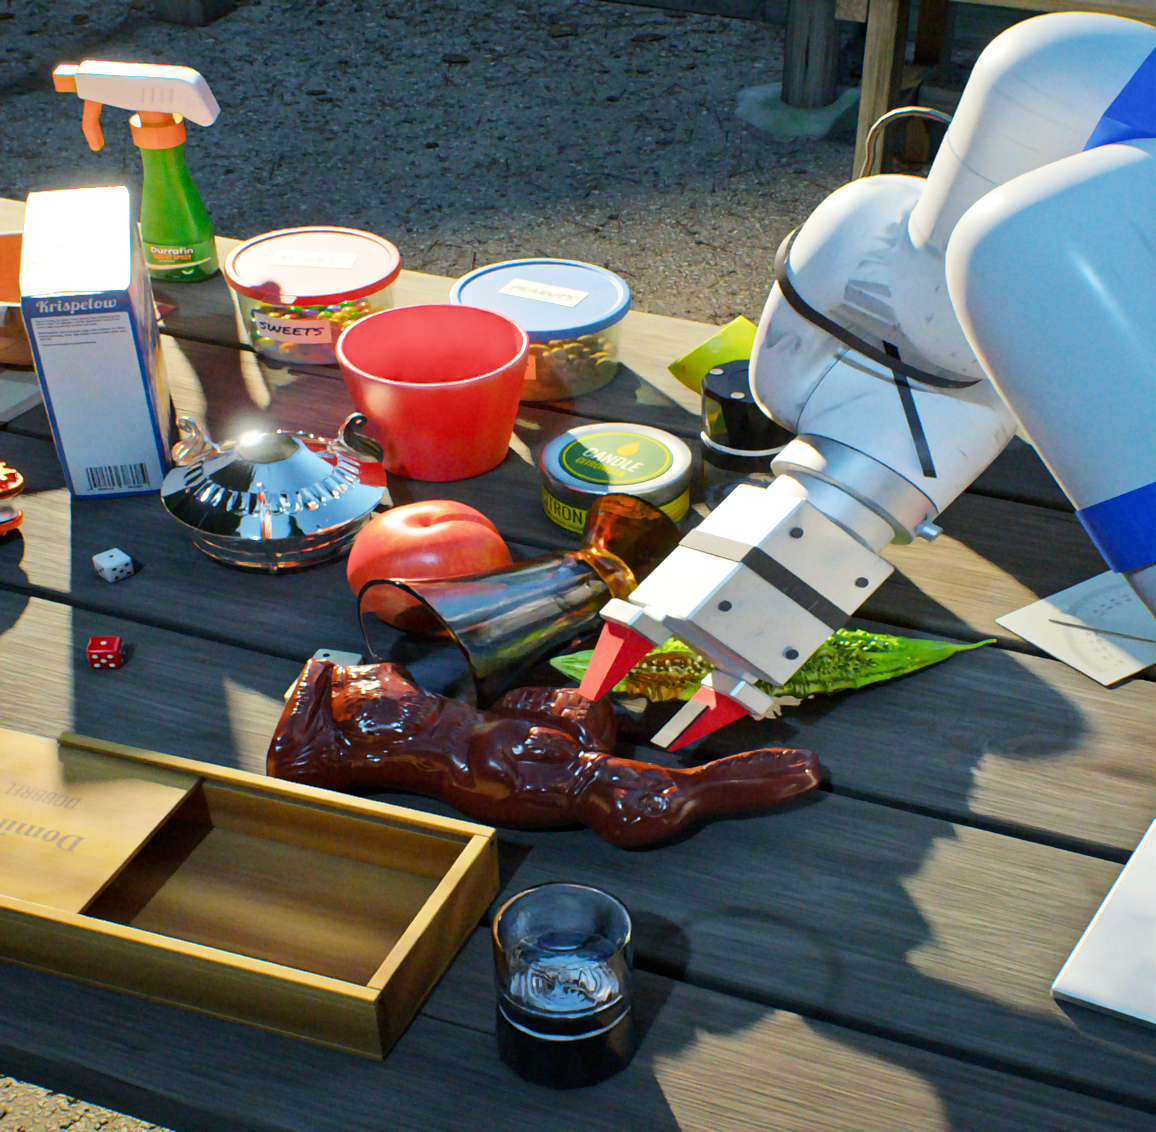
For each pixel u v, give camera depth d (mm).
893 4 2817
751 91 3457
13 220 1553
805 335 949
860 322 923
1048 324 703
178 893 956
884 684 1088
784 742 1049
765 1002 916
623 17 3775
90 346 1156
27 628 1133
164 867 970
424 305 1256
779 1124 850
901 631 1126
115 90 1365
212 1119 864
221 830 991
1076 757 1039
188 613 1143
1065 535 1201
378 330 1250
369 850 963
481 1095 863
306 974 857
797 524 946
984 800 1012
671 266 2956
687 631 957
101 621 1137
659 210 3107
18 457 1278
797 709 1071
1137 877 957
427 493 1241
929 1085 866
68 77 1364
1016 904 953
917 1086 866
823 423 973
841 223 904
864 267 898
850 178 3197
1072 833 993
